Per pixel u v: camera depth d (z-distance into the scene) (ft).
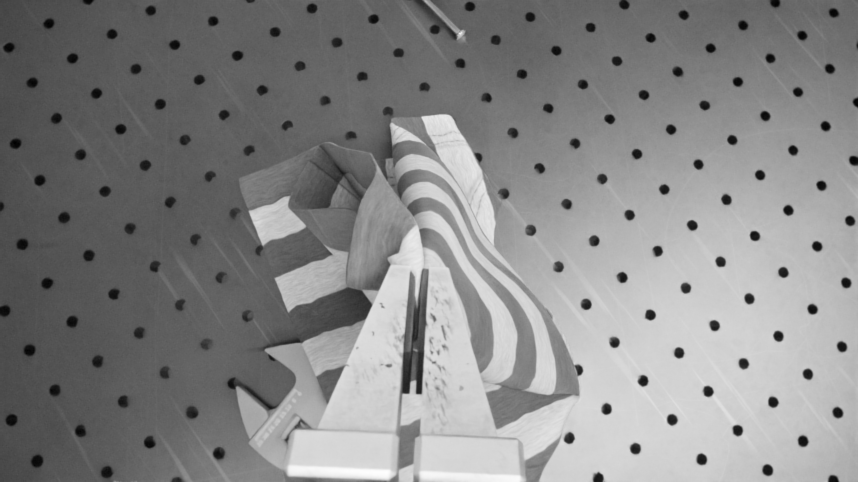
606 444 1.248
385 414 0.558
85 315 1.245
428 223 0.886
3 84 1.308
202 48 1.336
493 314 0.912
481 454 0.520
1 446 1.203
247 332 1.253
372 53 1.350
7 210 1.269
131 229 1.303
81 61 1.321
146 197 1.285
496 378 1.015
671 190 1.331
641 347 1.280
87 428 1.214
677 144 1.347
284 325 1.258
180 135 1.307
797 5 1.407
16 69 1.313
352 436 0.525
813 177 1.348
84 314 1.245
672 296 1.298
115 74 1.320
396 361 0.601
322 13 1.359
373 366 0.596
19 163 1.285
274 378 1.242
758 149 1.353
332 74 1.339
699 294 1.301
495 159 1.326
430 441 0.526
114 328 1.244
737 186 1.338
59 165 1.287
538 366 1.079
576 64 1.365
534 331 1.055
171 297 1.257
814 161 1.354
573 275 1.296
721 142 1.352
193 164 1.299
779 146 1.355
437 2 1.373
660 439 1.254
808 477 1.255
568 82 1.358
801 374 1.285
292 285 1.253
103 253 1.264
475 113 1.339
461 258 0.909
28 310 1.242
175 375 1.235
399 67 1.348
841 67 1.389
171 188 1.289
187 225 1.279
